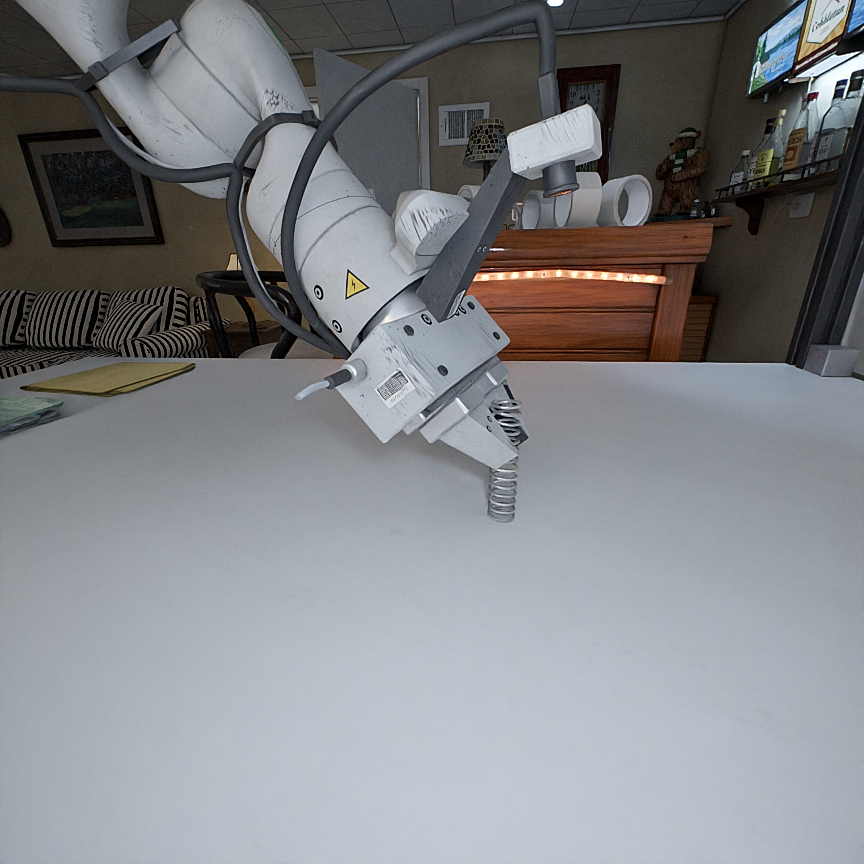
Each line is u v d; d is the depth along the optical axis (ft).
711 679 0.591
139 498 1.082
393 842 0.435
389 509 1.007
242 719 0.555
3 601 0.761
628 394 1.767
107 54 0.743
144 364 2.399
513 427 0.917
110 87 0.760
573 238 2.315
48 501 1.078
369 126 8.124
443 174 9.445
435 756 0.509
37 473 1.225
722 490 1.051
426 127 9.124
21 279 11.723
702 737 0.522
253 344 4.125
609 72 8.255
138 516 1.005
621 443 1.320
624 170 8.975
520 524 0.939
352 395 0.755
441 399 0.781
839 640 0.645
